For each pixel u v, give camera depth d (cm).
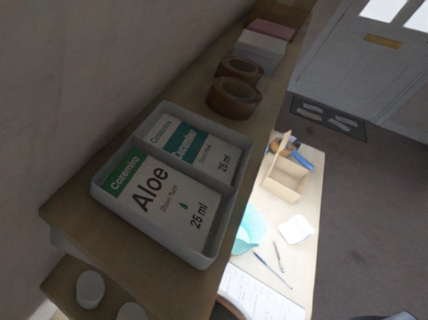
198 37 70.2
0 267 38.5
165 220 38.0
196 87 68.5
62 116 32.7
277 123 322.2
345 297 181.8
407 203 248.9
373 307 178.8
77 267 61.6
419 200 253.1
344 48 327.5
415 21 284.9
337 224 224.3
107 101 41.6
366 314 175.2
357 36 315.6
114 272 33.7
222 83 63.2
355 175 269.5
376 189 258.1
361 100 339.9
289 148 151.6
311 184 137.9
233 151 50.5
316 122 331.6
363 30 310.3
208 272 34.6
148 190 41.6
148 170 44.6
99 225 38.0
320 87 359.3
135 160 46.0
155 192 41.4
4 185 29.5
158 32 45.4
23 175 31.8
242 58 73.0
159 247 36.5
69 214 38.8
